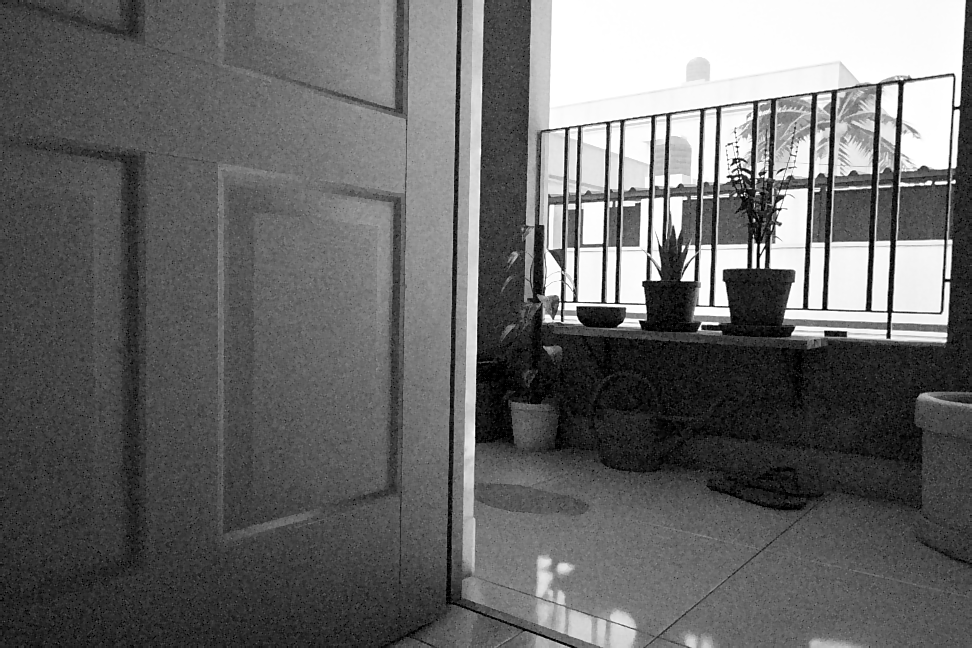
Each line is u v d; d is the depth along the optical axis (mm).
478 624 1087
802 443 1924
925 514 1501
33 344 644
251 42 801
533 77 2436
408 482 1022
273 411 845
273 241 834
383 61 956
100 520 698
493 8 2502
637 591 1219
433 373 1052
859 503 1769
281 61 835
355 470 949
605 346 2268
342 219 913
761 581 1273
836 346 1867
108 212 692
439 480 1073
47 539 660
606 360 2267
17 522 641
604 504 1716
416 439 1030
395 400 1002
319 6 869
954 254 1705
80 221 669
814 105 1941
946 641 1064
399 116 976
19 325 634
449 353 1077
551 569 1308
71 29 651
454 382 1136
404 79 981
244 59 800
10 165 626
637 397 2212
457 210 1122
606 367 2268
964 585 1274
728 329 1852
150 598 735
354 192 926
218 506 791
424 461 1046
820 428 1896
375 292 962
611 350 2261
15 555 641
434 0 1016
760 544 1463
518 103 2450
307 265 873
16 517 640
